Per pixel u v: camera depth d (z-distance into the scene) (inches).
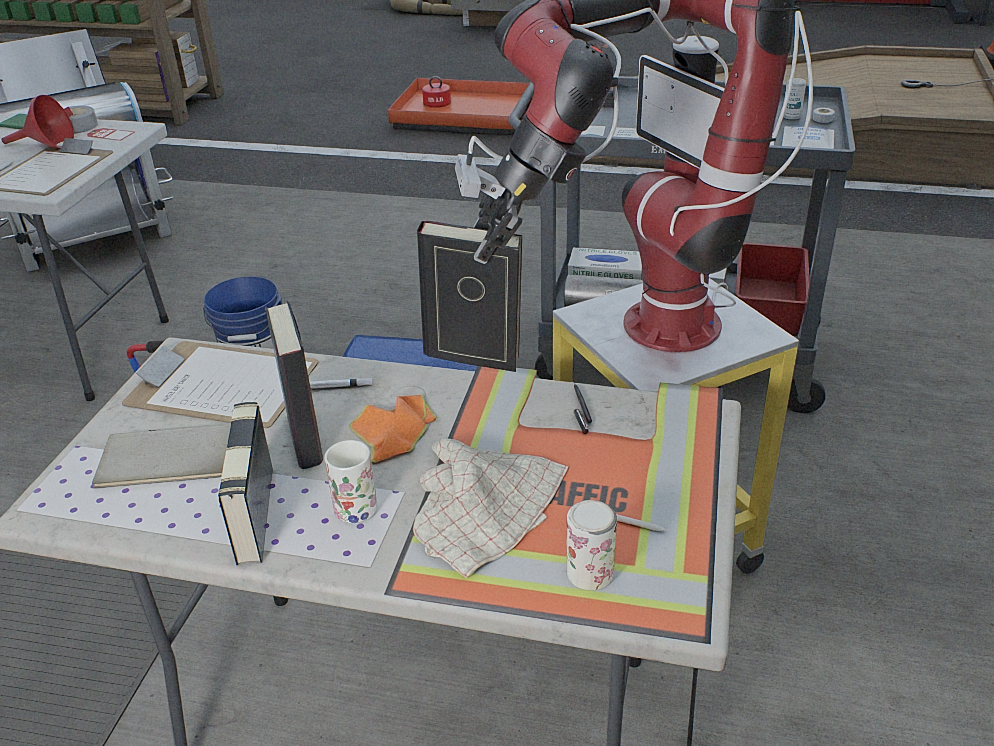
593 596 55.92
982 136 160.34
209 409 71.99
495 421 69.65
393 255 152.21
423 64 230.13
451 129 193.91
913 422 113.69
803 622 90.21
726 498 62.37
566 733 81.53
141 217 157.16
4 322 139.75
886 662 86.23
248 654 89.49
